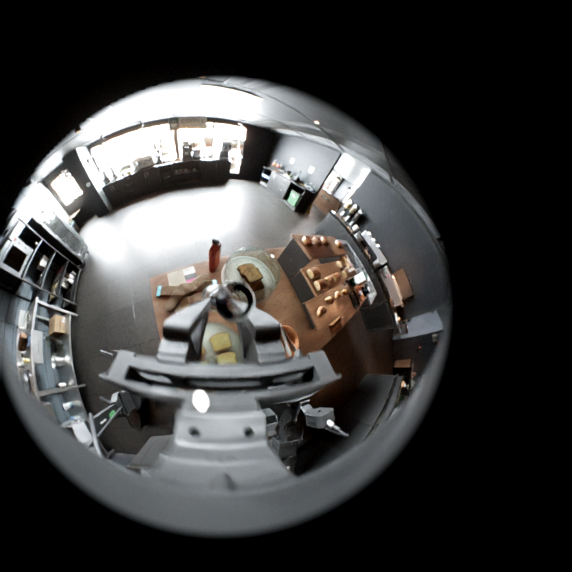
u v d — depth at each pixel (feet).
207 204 7.629
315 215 10.177
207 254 5.861
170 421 1.240
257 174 10.486
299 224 8.254
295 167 6.249
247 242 6.433
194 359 0.284
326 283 1.602
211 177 9.034
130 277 5.099
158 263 5.467
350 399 3.714
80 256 4.365
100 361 3.664
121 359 0.190
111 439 2.283
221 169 8.242
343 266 1.913
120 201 7.256
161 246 5.835
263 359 0.206
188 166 7.779
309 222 8.893
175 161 6.415
